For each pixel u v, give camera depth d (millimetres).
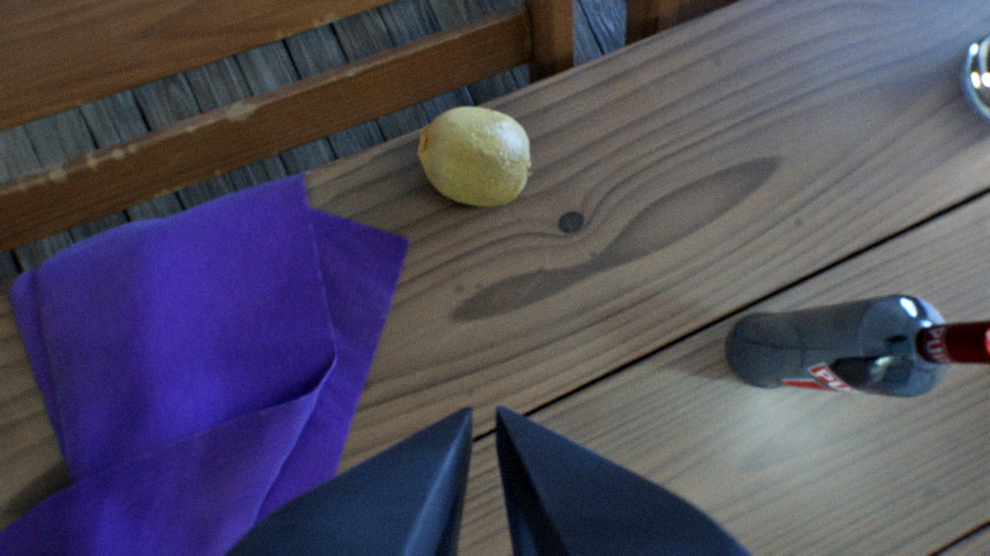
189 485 320
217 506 318
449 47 469
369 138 1138
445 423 128
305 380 342
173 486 319
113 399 322
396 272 355
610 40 1215
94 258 333
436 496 96
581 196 375
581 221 373
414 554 81
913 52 412
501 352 358
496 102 375
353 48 1153
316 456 339
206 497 319
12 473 322
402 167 364
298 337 344
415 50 461
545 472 101
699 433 367
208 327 337
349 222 355
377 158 363
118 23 375
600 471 100
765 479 368
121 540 312
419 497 92
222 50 408
